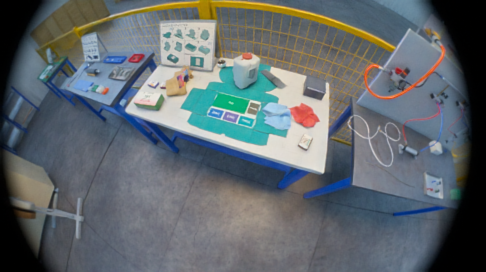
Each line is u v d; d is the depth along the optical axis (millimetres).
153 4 4222
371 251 992
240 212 1315
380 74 584
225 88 900
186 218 1300
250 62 747
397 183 584
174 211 1329
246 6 673
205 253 1152
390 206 1166
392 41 2802
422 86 471
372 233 1079
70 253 993
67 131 1837
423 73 420
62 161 1585
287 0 3570
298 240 1163
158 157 1581
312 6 3412
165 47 959
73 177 1473
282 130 762
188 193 1409
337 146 1540
